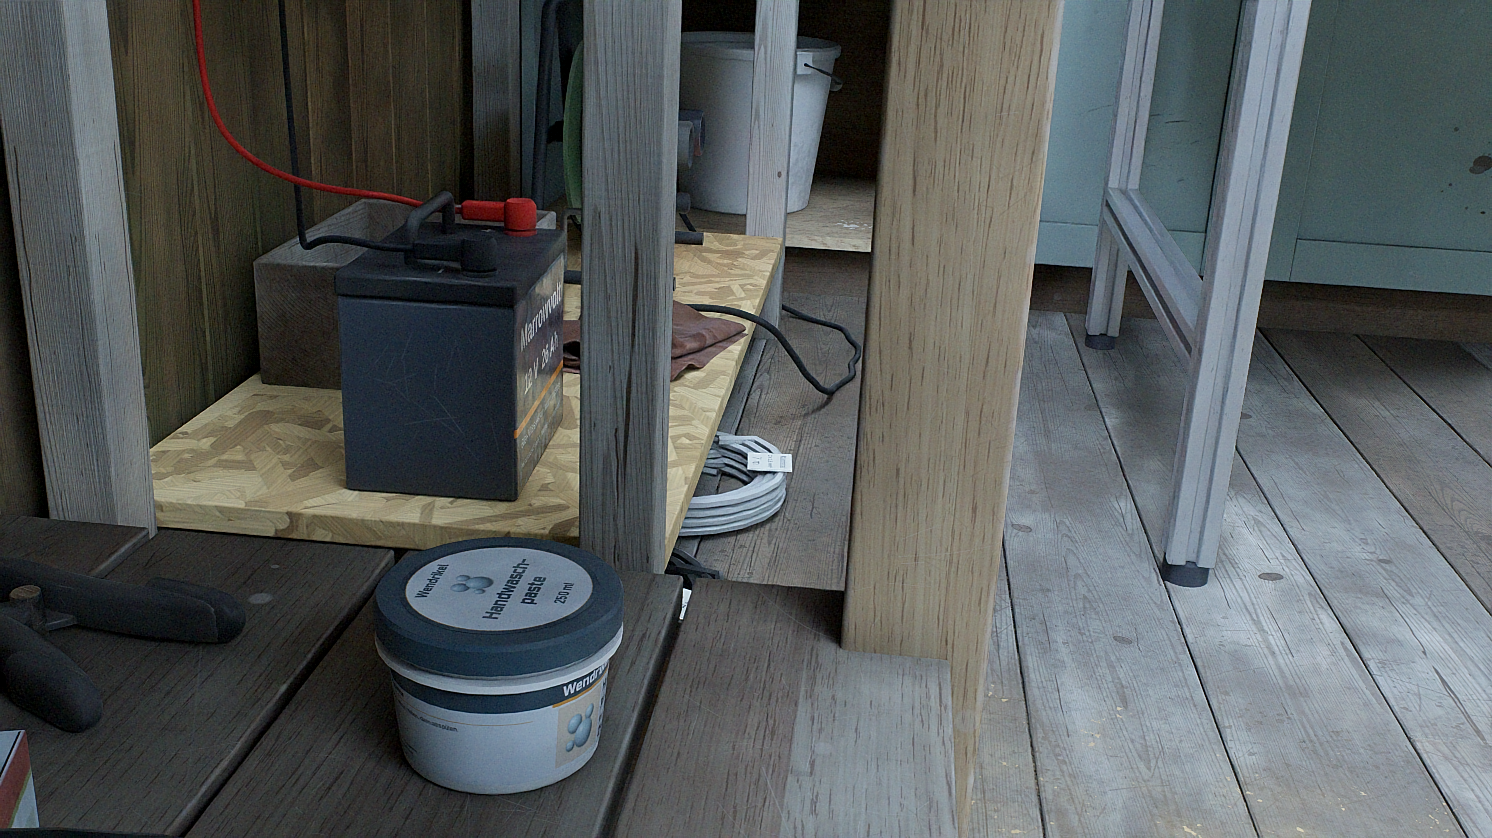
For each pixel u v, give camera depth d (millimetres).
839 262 2143
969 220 614
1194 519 1266
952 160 607
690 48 2115
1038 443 1603
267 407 1197
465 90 1903
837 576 1265
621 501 922
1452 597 1284
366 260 1024
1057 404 1733
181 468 1068
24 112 879
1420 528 1434
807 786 581
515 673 536
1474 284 1994
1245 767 1011
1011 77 593
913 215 616
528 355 1040
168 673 640
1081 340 1998
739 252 1794
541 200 1607
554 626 549
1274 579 1302
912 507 660
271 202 1332
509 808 558
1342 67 1926
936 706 644
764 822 557
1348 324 2093
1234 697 1101
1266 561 1337
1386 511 1465
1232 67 1935
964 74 595
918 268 623
